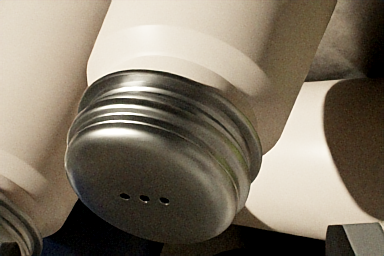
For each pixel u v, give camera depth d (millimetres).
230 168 181
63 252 292
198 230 190
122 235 311
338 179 265
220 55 186
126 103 178
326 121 271
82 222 301
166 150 174
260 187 281
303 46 203
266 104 193
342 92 276
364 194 262
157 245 334
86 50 263
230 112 183
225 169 179
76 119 186
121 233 311
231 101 187
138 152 176
